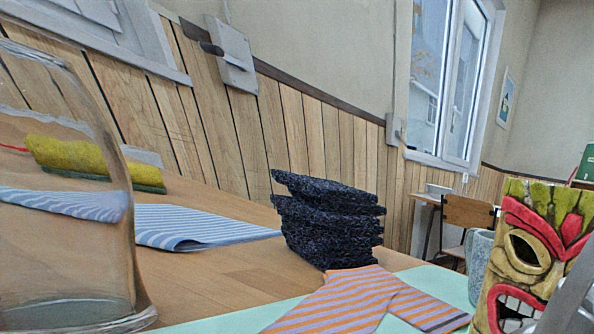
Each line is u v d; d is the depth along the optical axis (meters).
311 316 0.285
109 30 1.032
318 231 0.420
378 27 1.636
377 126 1.802
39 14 0.880
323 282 0.379
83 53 0.948
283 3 1.266
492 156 3.401
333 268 0.418
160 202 0.546
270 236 0.502
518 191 0.225
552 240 0.216
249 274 0.358
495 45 2.778
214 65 1.140
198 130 1.143
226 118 1.196
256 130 1.282
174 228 0.435
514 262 0.236
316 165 1.539
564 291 0.077
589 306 0.088
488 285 0.267
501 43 2.777
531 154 3.614
